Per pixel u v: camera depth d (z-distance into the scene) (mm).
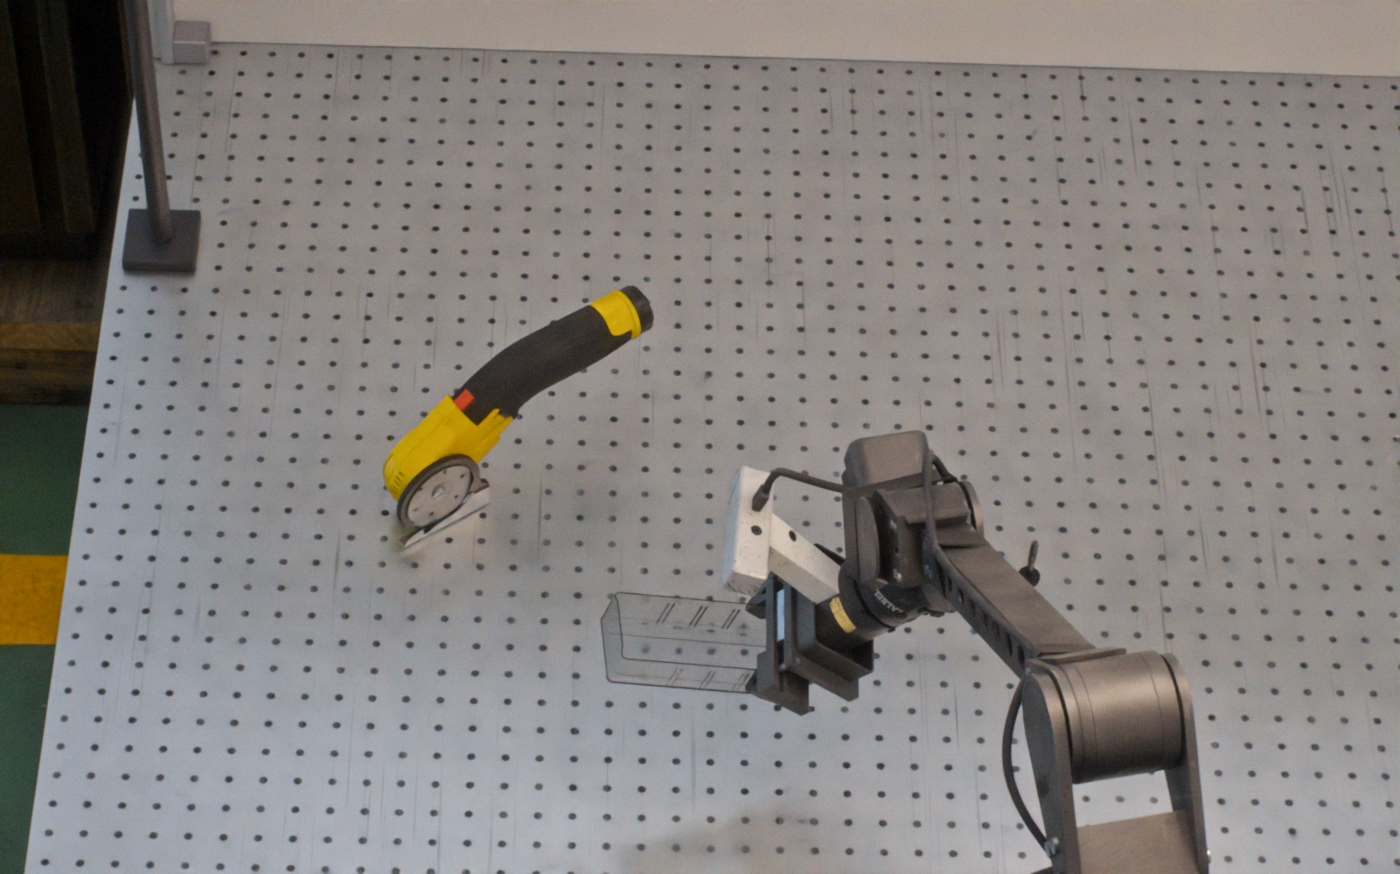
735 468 2778
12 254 3715
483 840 2546
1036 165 3005
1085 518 2760
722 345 2860
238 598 2676
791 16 3037
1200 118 3050
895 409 2824
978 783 2596
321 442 2777
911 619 2421
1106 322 2893
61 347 3699
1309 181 3007
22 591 3617
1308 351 2882
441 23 3043
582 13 3034
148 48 2724
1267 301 2916
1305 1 3023
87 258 3720
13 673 3551
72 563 2691
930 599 2387
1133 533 2753
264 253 2903
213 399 2801
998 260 2933
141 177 2957
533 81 3048
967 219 2961
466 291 2886
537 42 3060
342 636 2657
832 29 3049
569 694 2632
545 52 3068
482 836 2548
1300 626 2701
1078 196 2984
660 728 2615
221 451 2767
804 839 2558
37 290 3697
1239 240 2959
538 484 2759
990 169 3000
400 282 2889
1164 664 1952
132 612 2663
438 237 2923
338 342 2845
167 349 2832
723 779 2589
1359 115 3061
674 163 2989
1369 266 2946
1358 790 2605
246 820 2548
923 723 2628
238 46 3057
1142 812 2585
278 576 2691
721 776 2590
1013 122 3037
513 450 2780
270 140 2986
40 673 3552
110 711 2604
